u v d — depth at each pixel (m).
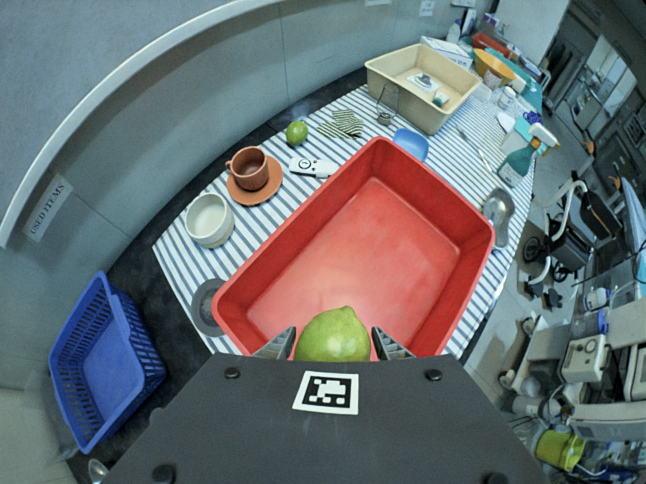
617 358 0.317
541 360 0.826
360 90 0.674
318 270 0.450
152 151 0.401
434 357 0.080
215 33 0.324
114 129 0.293
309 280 0.443
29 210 0.183
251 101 0.532
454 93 0.700
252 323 0.411
